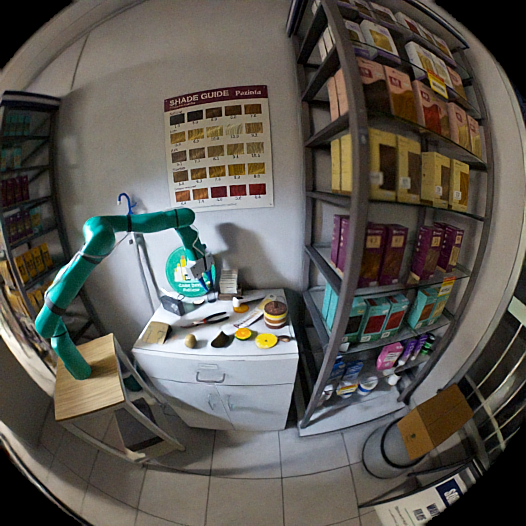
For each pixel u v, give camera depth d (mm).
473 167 338
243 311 774
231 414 731
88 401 391
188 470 601
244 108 631
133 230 533
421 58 171
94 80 478
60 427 522
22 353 879
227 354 567
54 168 656
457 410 289
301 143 683
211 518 296
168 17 349
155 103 603
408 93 245
